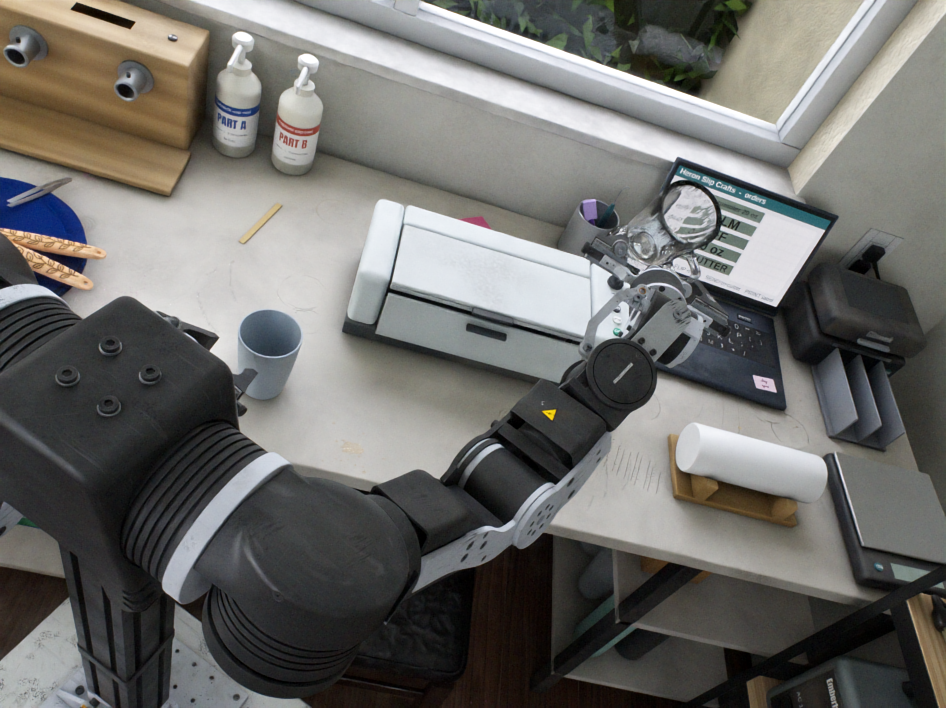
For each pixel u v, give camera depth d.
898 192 1.375
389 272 1.072
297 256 1.218
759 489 1.146
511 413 0.668
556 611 1.653
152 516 0.441
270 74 1.306
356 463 1.024
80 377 0.441
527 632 1.754
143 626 0.690
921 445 1.561
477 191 1.451
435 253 1.118
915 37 1.191
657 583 1.252
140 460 0.432
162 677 0.880
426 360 1.168
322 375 1.093
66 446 0.415
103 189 1.182
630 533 1.088
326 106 1.342
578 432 0.640
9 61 1.123
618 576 1.401
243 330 0.988
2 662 1.009
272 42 1.262
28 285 0.499
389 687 1.270
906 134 1.290
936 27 1.156
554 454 0.644
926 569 1.177
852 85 1.319
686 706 1.481
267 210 1.260
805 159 1.399
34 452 0.416
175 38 1.177
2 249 0.514
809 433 1.325
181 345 0.475
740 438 1.135
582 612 1.670
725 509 1.160
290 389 1.063
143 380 0.450
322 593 0.422
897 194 1.379
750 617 1.433
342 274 1.223
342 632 0.431
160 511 0.440
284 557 0.427
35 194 1.102
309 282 1.192
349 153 1.411
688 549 1.101
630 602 1.326
